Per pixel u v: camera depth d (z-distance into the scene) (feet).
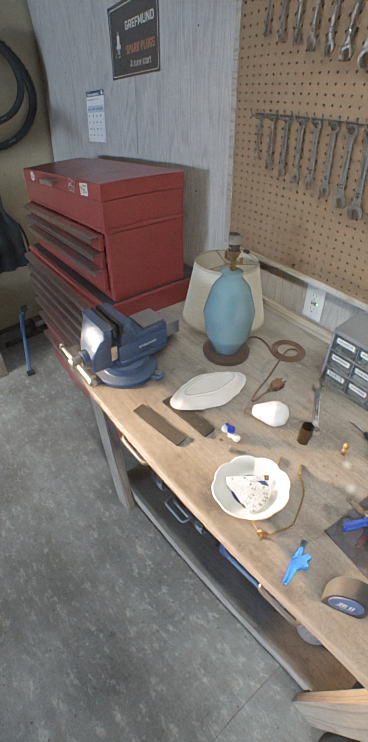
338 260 3.035
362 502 2.159
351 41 1.965
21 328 7.597
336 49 2.112
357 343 2.644
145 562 4.594
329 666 3.067
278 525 2.080
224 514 2.146
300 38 2.263
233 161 3.429
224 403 2.860
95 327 2.701
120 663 3.522
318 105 2.429
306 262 3.334
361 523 1.964
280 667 3.498
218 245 4.345
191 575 4.463
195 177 4.096
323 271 3.222
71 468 5.780
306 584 1.779
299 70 2.387
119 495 5.170
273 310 3.997
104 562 4.560
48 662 3.468
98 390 2.997
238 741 2.972
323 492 2.253
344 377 3.027
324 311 3.510
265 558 1.915
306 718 3.049
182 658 3.601
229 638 3.793
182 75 3.414
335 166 2.608
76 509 5.191
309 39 2.153
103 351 2.769
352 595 1.506
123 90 4.318
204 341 3.556
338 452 2.508
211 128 3.516
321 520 2.093
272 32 2.388
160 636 3.806
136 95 4.166
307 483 2.312
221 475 2.285
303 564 1.822
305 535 2.019
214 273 3.321
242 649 3.682
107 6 3.782
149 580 4.391
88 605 4.065
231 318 2.928
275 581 1.804
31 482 5.514
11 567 4.362
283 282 3.785
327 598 1.616
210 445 2.570
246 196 3.537
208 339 3.505
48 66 5.674
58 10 4.653
